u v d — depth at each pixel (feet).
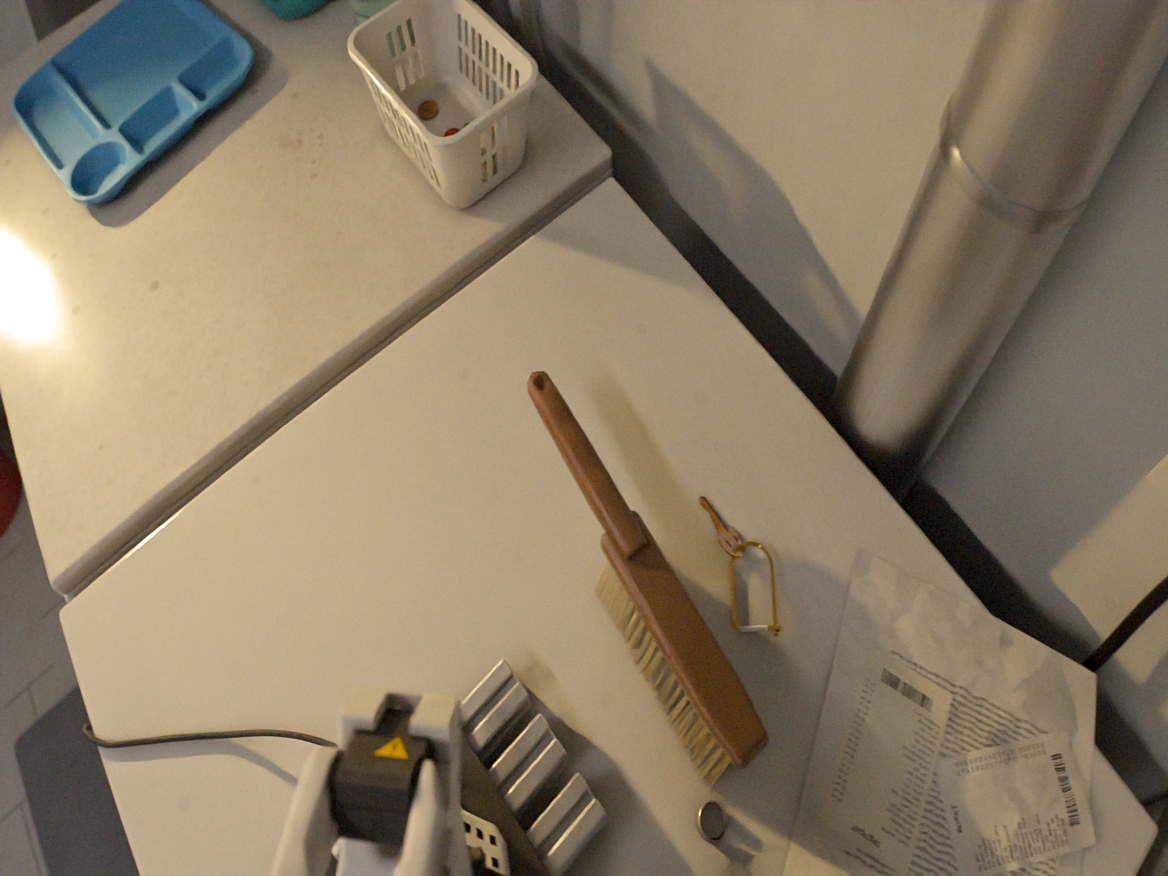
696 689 1.565
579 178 2.487
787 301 2.570
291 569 1.897
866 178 2.022
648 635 1.717
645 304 2.246
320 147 2.552
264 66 2.753
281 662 1.795
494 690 1.666
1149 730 1.952
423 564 1.901
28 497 1.991
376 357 2.174
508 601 1.857
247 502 1.979
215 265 2.334
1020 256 1.408
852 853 1.599
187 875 1.586
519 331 2.208
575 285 2.279
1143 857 1.567
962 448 2.163
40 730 4.775
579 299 2.256
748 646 1.804
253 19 2.886
